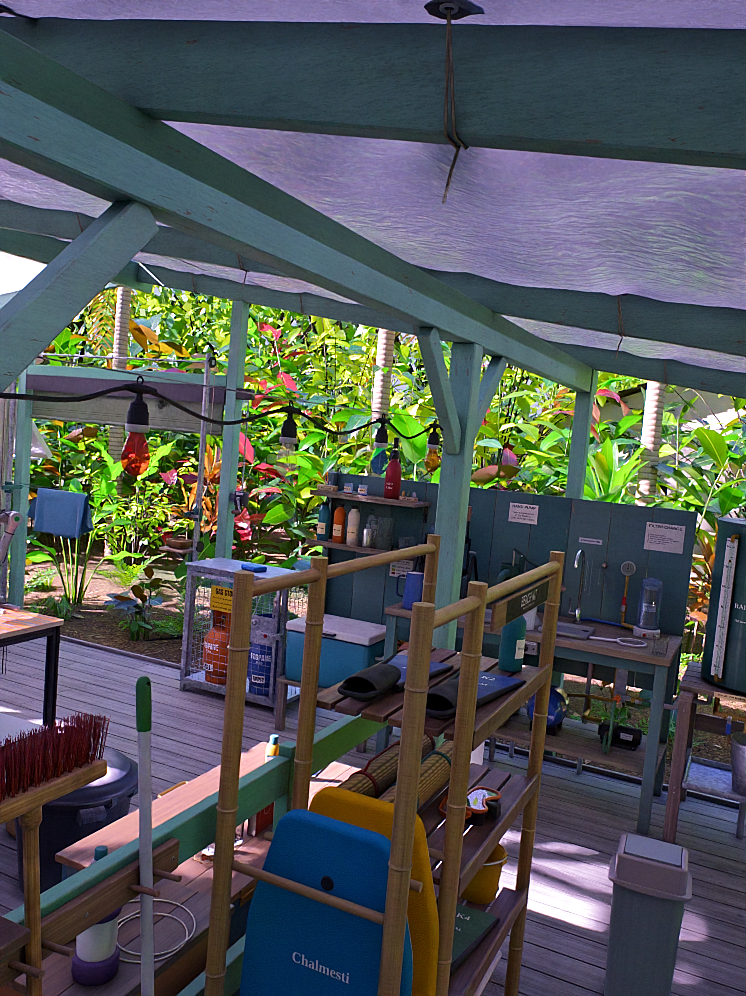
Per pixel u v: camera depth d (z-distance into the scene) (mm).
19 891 3087
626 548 4542
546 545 4736
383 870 1618
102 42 1323
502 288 2942
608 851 3790
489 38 1047
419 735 1499
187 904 2001
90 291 1269
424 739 2510
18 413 6635
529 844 2495
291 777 2034
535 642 4172
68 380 6377
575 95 1003
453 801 1796
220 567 5384
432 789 2233
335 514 5091
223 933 1712
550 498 4715
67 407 6449
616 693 4203
